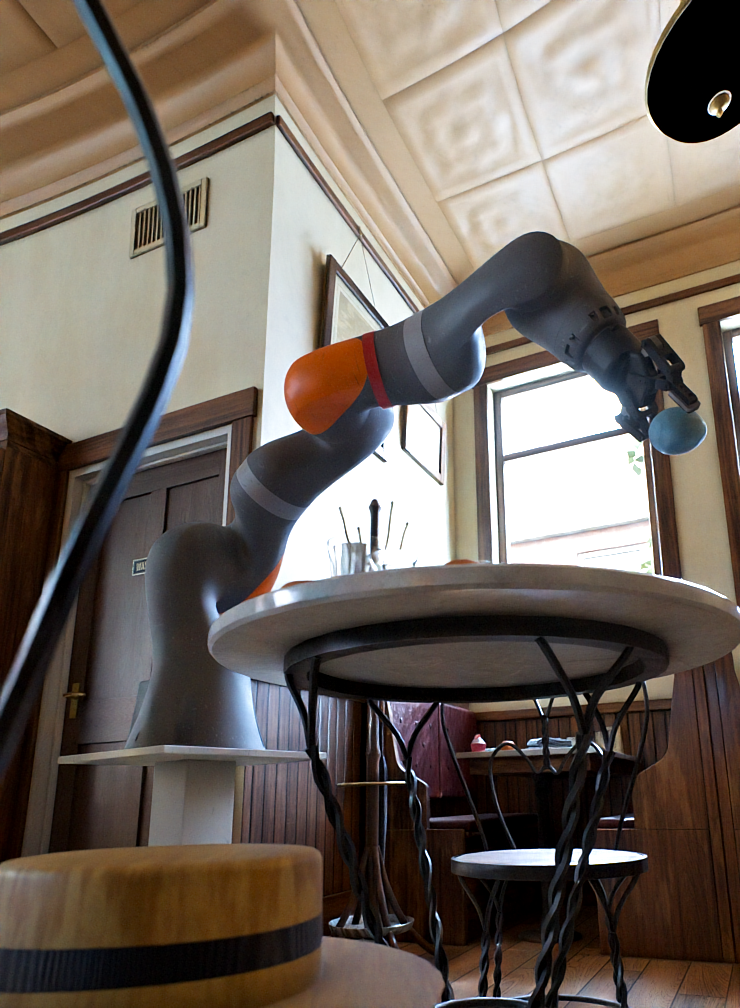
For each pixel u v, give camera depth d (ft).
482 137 11.481
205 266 10.038
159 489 9.801
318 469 3.984
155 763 4.066
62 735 9.531
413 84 10.677
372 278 12.383
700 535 12.562
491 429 14.980
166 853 1.251
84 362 10.724
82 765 9.319
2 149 11.820
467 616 2.025
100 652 9.643
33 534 9.837
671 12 10.074
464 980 7.229
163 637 4.027
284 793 8.436
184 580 4.028
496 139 11.497
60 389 10.825
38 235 11.888
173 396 9.712
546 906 9.375
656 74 7.615
